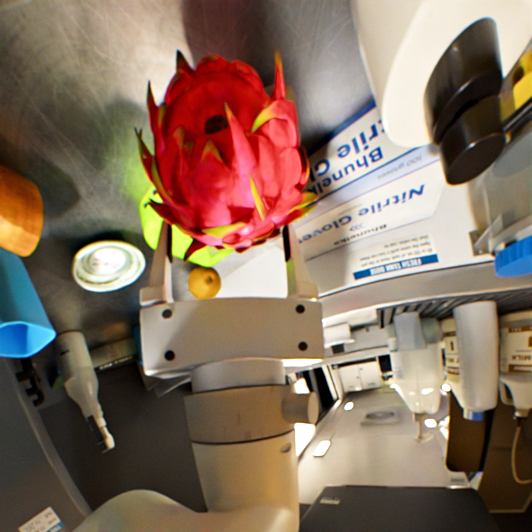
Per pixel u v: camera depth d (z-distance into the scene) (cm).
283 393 10.4
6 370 12.2
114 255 12.8
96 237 9.7
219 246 9.8
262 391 9.5
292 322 10.2
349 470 122.5
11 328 8.9
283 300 9.6
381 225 13.7
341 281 23.2
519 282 10.8
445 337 35.1
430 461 101.0
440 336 41.9
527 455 39.3
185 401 10.5
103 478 52.1
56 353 21.2
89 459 48.7
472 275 13.9
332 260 21.7
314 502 72.1
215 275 23.8
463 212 9.5
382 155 5.7
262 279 28.3
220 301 8.7
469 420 50.8
